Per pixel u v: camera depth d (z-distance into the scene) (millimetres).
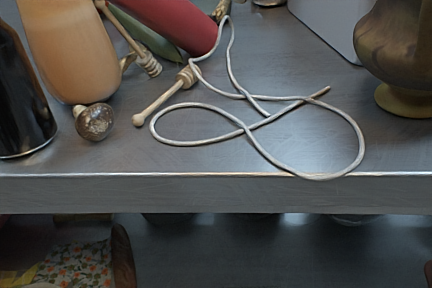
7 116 346
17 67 339
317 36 553
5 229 1216
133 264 1057
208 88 461
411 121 384
